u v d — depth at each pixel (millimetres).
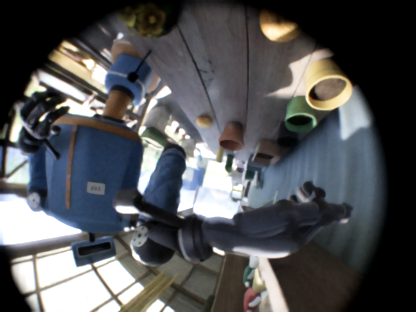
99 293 629
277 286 60
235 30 78
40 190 207
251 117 339
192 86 265
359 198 84
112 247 399
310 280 58
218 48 125
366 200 64
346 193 112
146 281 1042
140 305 551
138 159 360
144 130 1445
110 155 290
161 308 741
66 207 243
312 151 263
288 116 192
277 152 426
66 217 267
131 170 358
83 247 294
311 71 78
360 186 83
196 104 357
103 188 303
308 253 116
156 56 160
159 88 998
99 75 582
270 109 259
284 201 78
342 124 112
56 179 214
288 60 94
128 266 1142
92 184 277
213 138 640
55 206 220
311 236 60
